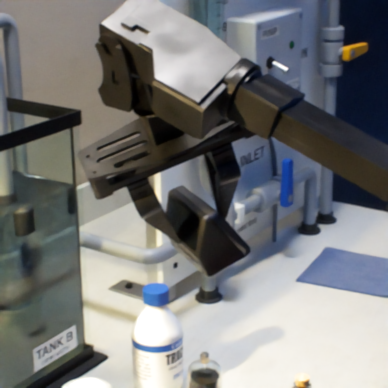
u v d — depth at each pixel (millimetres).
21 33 1440
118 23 688
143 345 1078
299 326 1262
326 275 1412
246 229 1465
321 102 1606
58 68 1524
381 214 1659
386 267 1437
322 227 1603
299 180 1499
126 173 771
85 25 1560
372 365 1163
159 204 782
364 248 1514
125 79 706
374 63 2590
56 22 1500
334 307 1315
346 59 1509
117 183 765
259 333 1245
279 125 647
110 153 772
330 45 1514
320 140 634
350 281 1391
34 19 1458
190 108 649
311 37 1531
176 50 670
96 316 1296
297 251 1506
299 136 641
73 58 1550
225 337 1235
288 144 647
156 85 656
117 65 700
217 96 651
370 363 1167
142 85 722
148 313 1081
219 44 676
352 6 2407
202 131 661
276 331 1249
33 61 1473
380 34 2589
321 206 1619
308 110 661
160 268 1289
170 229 819
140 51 680
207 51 671
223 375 1144
